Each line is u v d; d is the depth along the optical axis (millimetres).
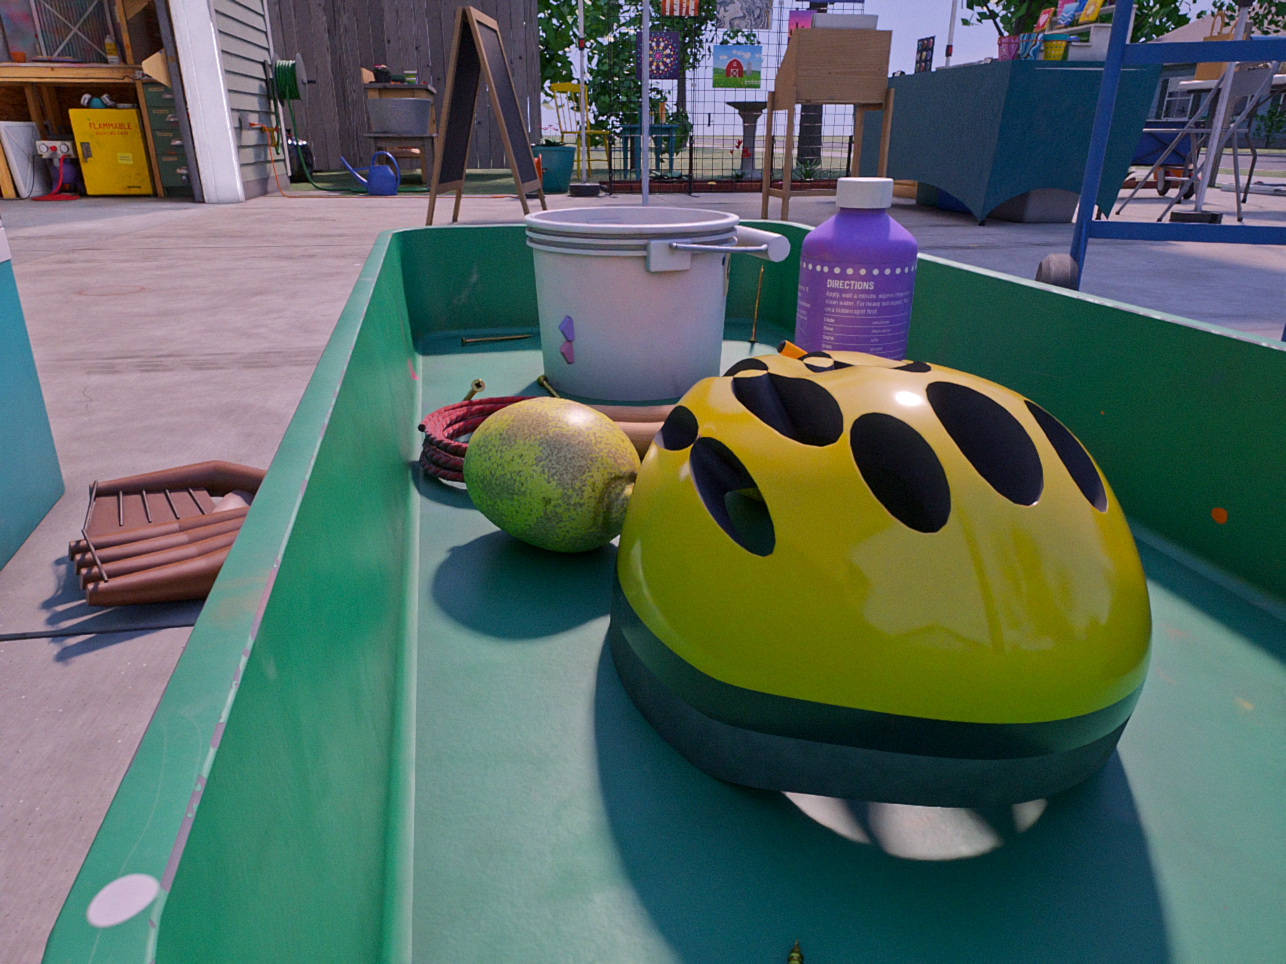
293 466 237
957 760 222
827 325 530
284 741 164
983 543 218
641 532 301
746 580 249
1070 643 213
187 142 5472
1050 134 4061
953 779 227
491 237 853
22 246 3450
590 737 290
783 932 220
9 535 925
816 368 330
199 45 5219
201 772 124
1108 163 4185
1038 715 214
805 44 3769
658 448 318
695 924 222
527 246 863
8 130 5887
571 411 397
